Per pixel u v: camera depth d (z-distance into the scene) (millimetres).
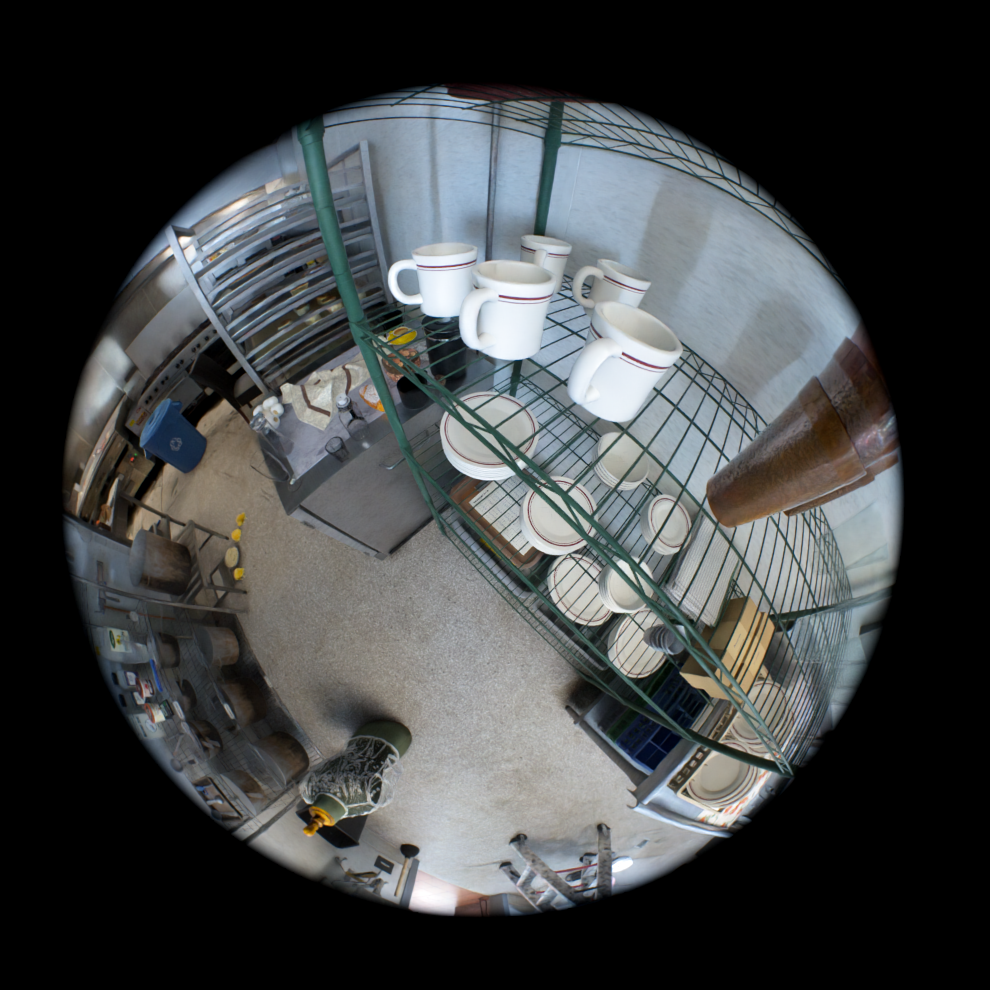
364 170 297
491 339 232
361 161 258
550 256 274
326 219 142
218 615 1167
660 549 505
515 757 993
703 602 438
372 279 987
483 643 1282
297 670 1121
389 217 561
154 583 601
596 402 215
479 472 551
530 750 1012
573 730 1060
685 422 453
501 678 1203
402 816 735
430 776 915
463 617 1336
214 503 1515
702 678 346
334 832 434
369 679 1158
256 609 1239
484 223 422
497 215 382
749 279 153
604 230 279
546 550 504
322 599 1322
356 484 709
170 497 1499
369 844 484
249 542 1418
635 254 281
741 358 262
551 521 511
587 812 749
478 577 1428
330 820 283
